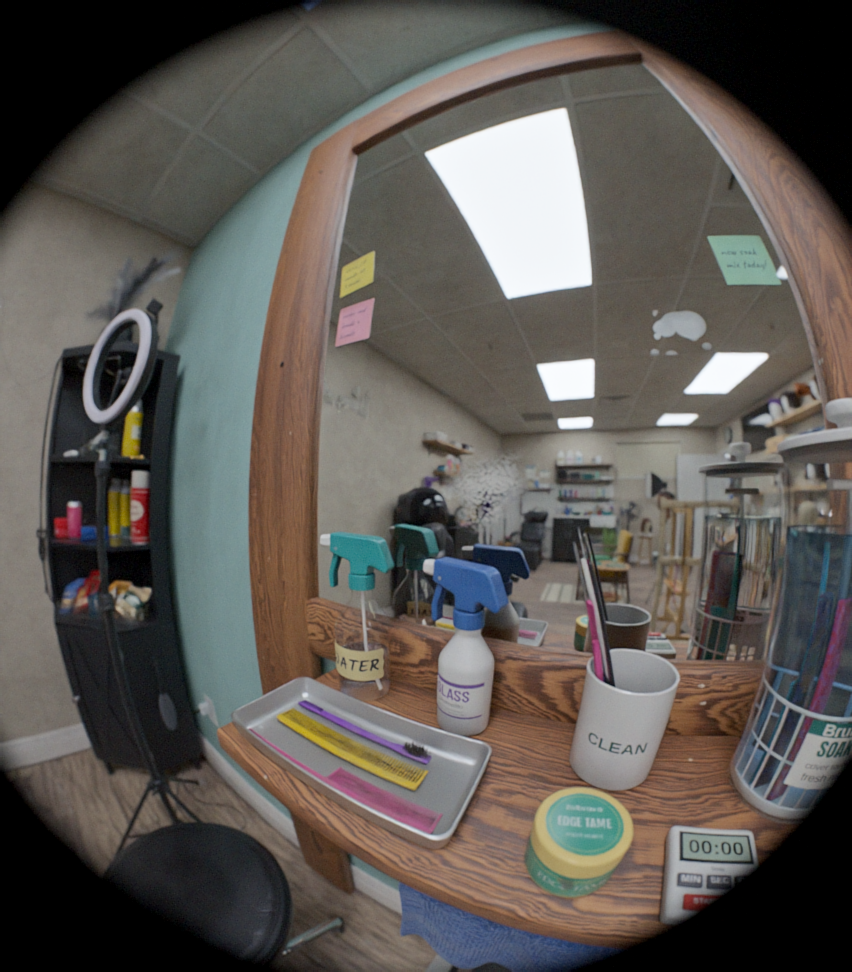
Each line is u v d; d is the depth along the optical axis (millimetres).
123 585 873
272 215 754
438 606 330
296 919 362
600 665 214
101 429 526
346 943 313
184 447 915
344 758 234
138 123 424
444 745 253
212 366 832
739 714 192
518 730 283
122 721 689
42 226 510
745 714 188
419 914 145
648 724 174
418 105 425
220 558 749
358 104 613
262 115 587
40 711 582
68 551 814
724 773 148
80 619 705
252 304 733
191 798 705
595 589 208
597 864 90
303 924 351
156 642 830
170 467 992
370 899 468
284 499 529
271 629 552
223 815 678
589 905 81
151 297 1076
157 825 528
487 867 126
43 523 749
